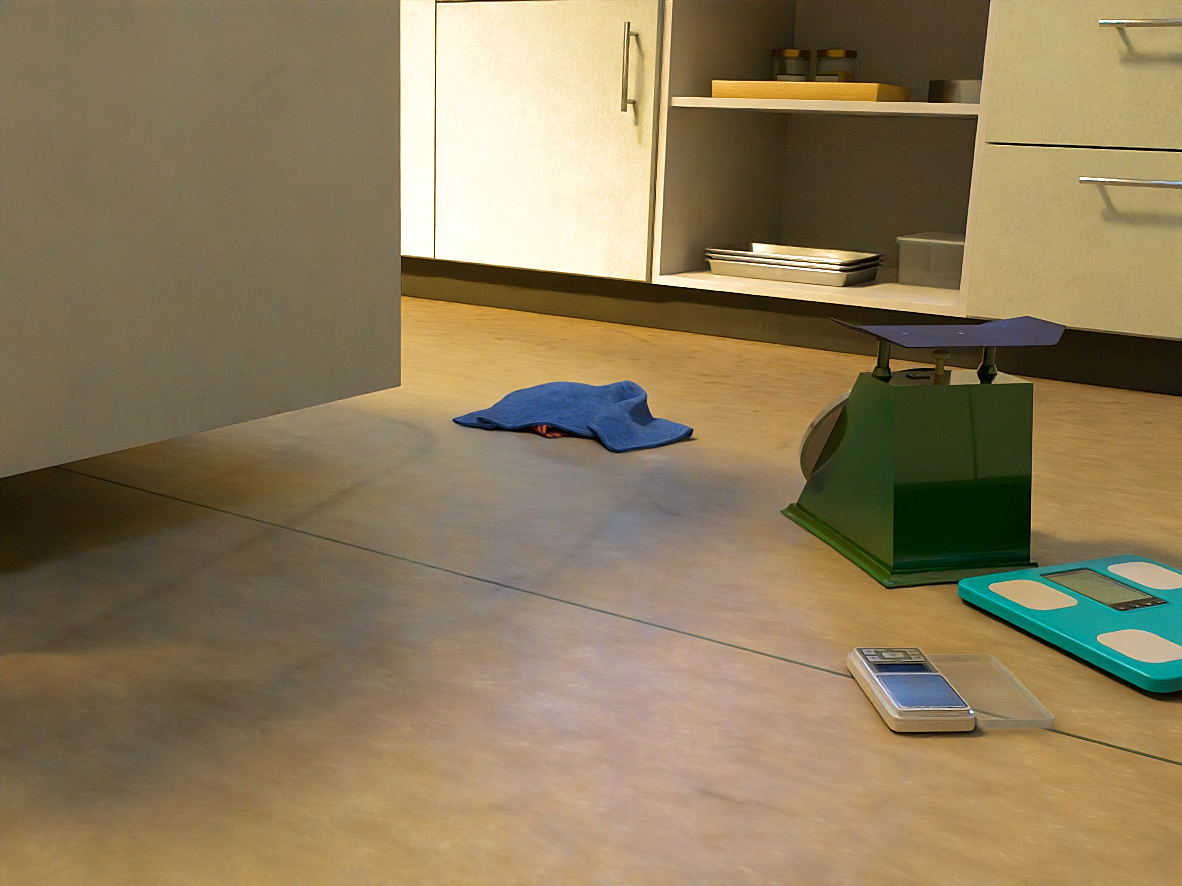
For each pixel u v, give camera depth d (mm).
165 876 712
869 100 2387
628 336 2580
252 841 749
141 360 1208
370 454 1612
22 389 1106
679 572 1227
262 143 1292
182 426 1263
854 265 2517
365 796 803
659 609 1131
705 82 2642
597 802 806
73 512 1341
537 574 1208
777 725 919
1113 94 2076
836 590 1194
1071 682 1011
